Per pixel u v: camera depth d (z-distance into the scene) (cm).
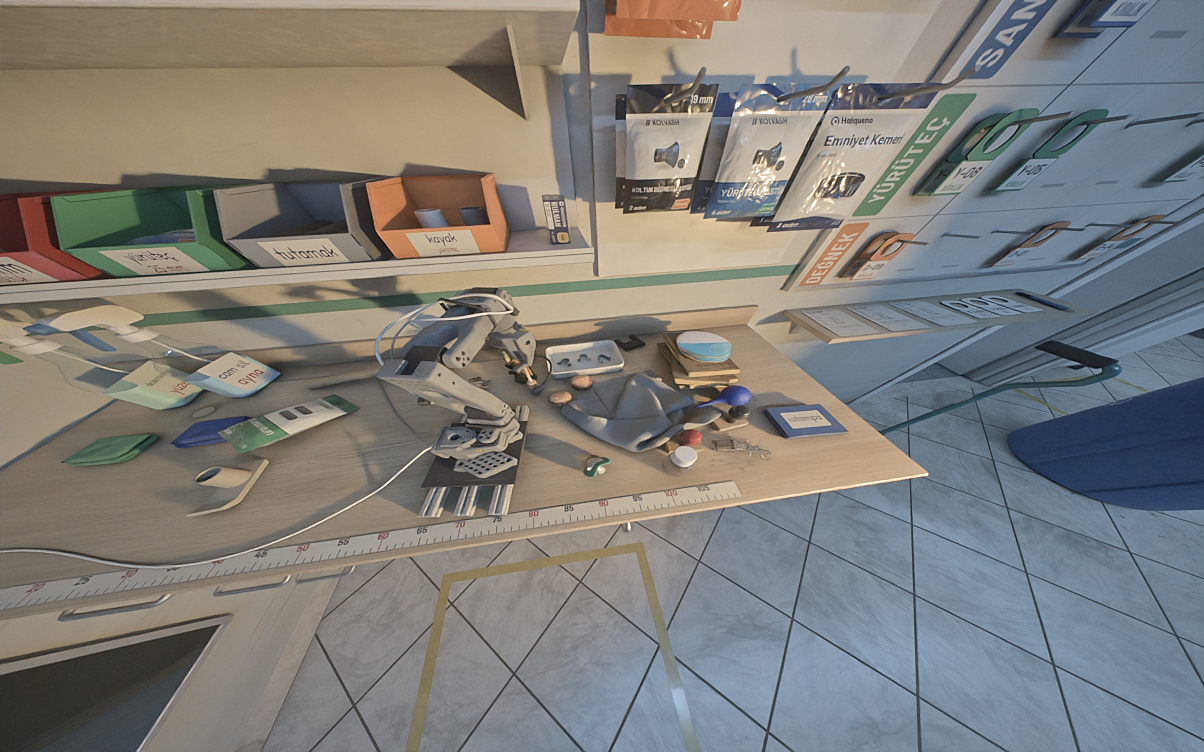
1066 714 66.8
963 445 125.5
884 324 62.0
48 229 25.5
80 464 41.9
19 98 25.1
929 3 27.6
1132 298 109.2
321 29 18.2
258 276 28.7
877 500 107.5
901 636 78.0
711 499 35.8
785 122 28.3
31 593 29.9
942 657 74.6
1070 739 64.0
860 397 139.2
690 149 27.8
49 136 27.3
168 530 34.7
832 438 42.7
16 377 45.8
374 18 17.0
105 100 25.8
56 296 27.6
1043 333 129.9
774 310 69.0
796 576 89.4
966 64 31.9
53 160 28.7
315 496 37.6
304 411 46.3
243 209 27.8
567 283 52.9
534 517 34.6
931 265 60.6
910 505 105.8
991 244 57.6
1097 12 29.1
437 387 21.7
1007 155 41.7
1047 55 32.2
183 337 51.5
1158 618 79.4
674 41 27.5
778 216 38.1
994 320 62.3
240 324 50.8
